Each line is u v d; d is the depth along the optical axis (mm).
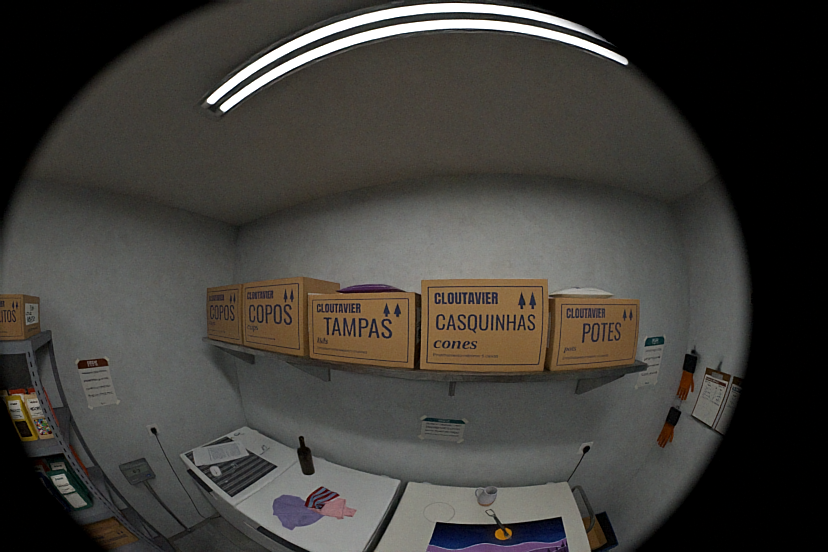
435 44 156
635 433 400
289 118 469
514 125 422
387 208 981
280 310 823
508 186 755
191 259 1095
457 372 567
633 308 344
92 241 432
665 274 385
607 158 345
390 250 979
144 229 740
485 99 338
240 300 937
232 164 674
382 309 665
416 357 671
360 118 506
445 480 854
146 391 744
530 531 289
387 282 986
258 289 874
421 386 926
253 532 532
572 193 622
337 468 961
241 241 1408
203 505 734
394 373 624
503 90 274
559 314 462
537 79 170
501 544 279
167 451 728
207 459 798
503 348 530
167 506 465
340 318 717
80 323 403
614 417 510
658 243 392
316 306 752
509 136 491
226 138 492
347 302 708
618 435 467
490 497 544
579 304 436
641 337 484
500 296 534
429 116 477
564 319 456
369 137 618
